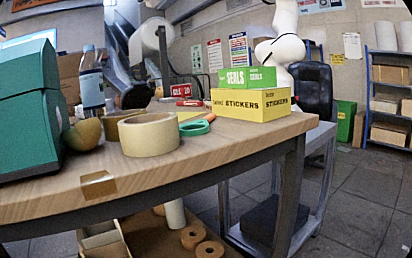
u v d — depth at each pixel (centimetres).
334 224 110.4
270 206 107.7
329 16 256.8
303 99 199.6
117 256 65.6
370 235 88.0
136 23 738.9
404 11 140.7
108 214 26.8
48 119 22.0
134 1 728.5
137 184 25.3
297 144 48.2
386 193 121.2
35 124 20.9
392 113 179.6
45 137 22.0
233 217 139.7
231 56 486.8
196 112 62.0
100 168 26.1
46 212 18.9
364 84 240.5
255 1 377.4
